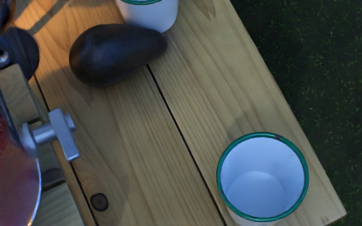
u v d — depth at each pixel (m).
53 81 0.798
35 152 0.581
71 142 0.563
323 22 1.769
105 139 0.770
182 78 0.792
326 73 1.719
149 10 0.743
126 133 0.772
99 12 0.827
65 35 0.818
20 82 0.651
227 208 0.710
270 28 1.769
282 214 0.634
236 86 0.786
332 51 1.739
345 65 1.724
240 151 0.684
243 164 0.721
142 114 0.779
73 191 0.751
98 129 0.775
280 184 0.741
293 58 1.737
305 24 1.769
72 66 0.745
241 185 0.743
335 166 1.634
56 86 0.795
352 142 1.653
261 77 0.788
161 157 0.760
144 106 0.782
